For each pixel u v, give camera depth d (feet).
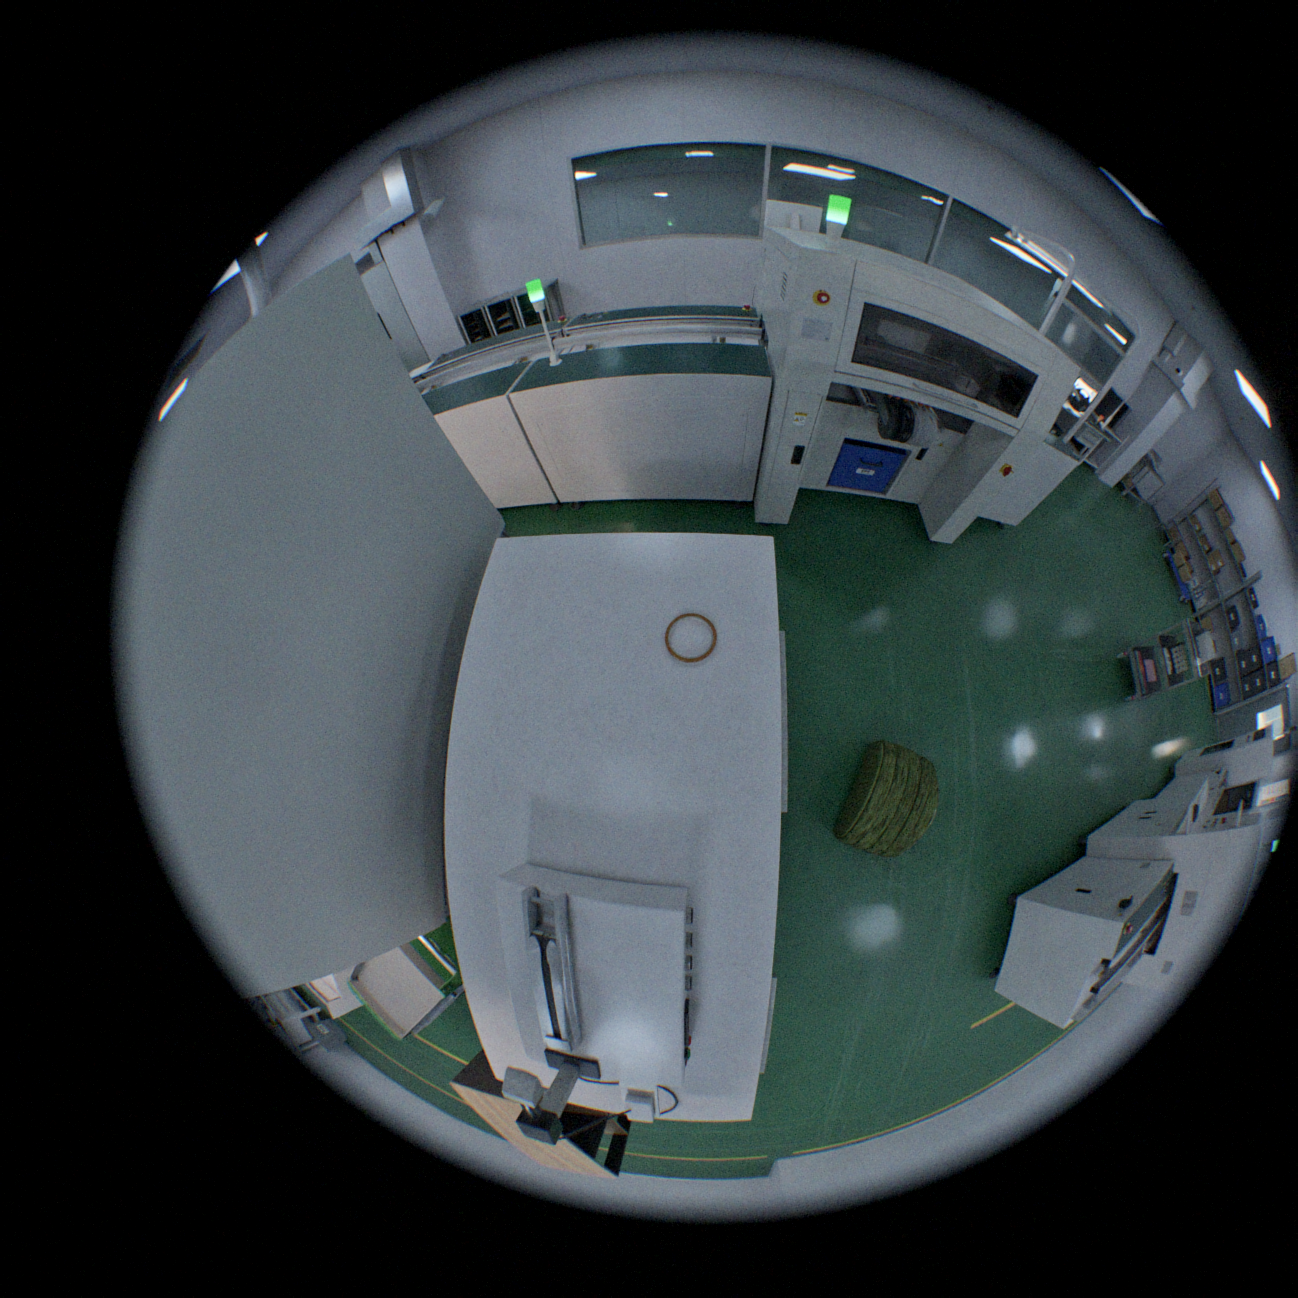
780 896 4.085
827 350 2.912
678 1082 0.713
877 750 4.418
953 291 1.901
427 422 1.838
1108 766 4.427
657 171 4.520
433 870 1.912
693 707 1.933
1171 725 4.519
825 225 7.072
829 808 4.598
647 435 4.719
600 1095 0.714
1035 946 2.333
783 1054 2.688
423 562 2.172
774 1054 2.699
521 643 2.044
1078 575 6.447
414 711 2.098
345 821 1.160
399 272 3.384
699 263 6.461
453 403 3.750
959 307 2.038
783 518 5.904
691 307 4.869
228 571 0.462
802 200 6.037
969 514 5.149
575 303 7.420
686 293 7.499
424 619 2.244
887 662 5.450
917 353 4.684
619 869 1.577
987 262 6.039
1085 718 4.945
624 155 2.641
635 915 1.207
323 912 0.625
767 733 1.886
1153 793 3.790
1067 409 6.411
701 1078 0.899
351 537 1.387
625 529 6.302
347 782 1.279
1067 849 3.838
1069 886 2.749
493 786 1.704
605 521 6.373
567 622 2.103
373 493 1.505
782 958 3.645
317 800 0.975
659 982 1.058
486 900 1.410
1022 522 6.946
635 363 3.845
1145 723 4.706
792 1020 3.075
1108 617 5.990
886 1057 2.345
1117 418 5.908
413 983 1.369
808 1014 3.117
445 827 1.565
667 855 1.622
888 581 6.024
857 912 3.920
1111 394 5.504
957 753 4.852
